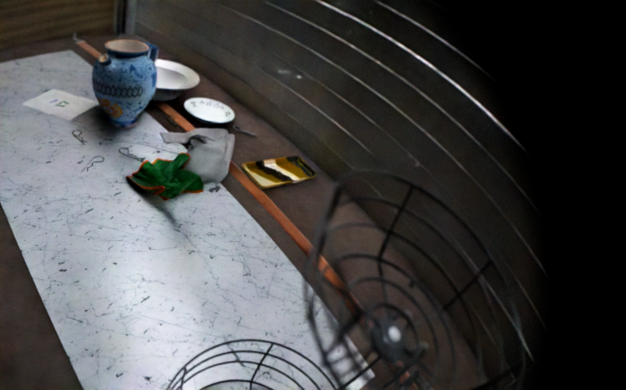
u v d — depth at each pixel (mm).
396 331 268
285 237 804
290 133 1026
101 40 1475
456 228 619
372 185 824
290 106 978
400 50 560
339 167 907
